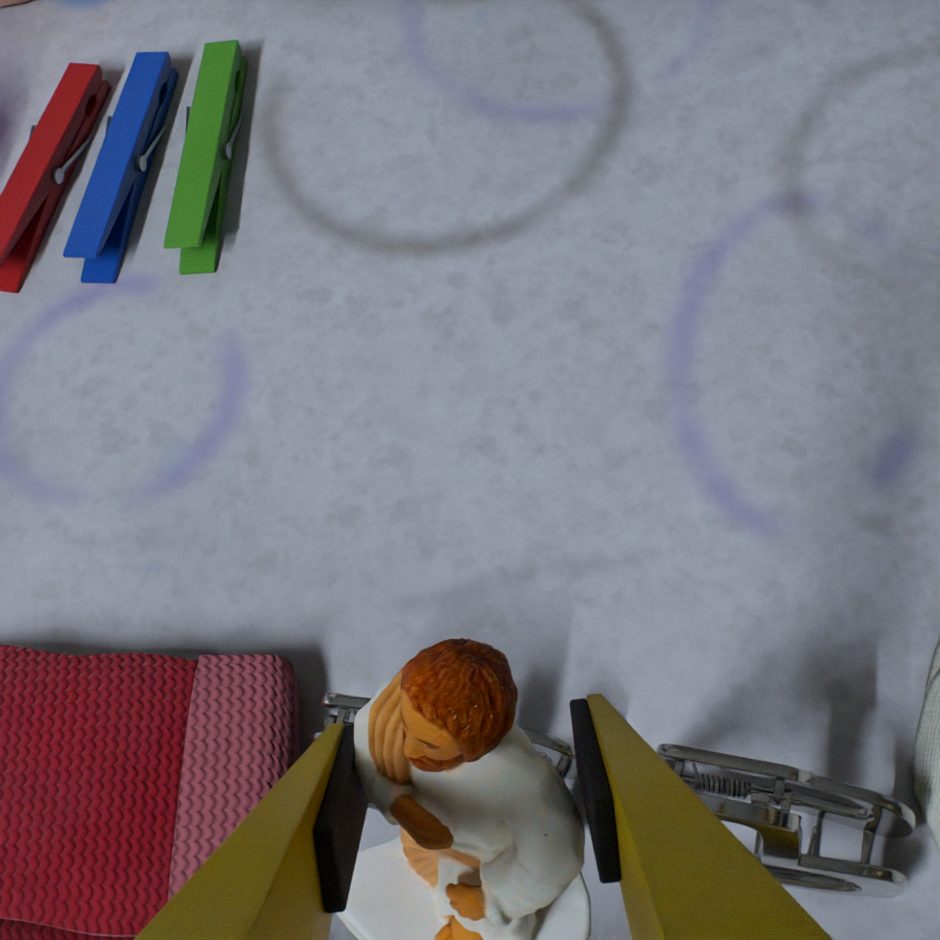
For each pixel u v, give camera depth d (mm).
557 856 135
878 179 349
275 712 297
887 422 320
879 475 315
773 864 258
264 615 324
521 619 314
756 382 330
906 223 342
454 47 392
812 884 272
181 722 298
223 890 104
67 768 296
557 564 318
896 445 317
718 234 350
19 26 426
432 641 315
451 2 400
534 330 346
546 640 311
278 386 351
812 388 327
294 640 320
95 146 398
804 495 315
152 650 325
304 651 319
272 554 331
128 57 412
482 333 348
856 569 306
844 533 310
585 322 345
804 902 277
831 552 308
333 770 142
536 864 136
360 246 366
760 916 87
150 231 381
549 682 306
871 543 308
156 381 358
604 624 310
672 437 327
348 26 402
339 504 334
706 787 251
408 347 350
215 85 386
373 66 394
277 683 300
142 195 387
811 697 295
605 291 348
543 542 321
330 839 126
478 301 353
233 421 349
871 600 302
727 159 360
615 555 317
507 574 319
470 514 327
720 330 338
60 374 364
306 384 350
